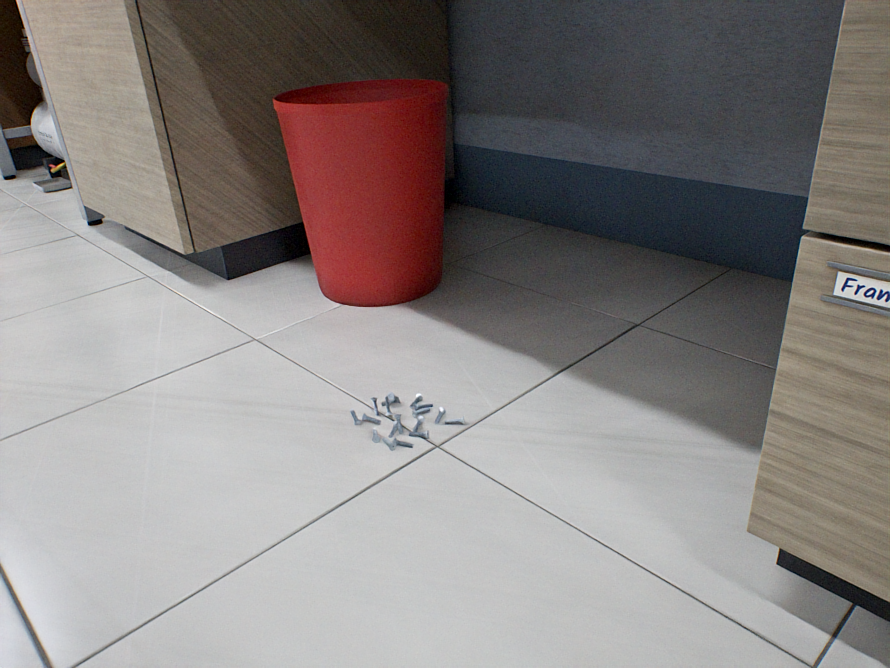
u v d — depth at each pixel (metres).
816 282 0.420
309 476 0.732
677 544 0.615
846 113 0.377
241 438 0.803
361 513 0.675
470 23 1.404
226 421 0.837
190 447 0.792
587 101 1.268
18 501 0.723
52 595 0.603
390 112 0.964
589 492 0.684
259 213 1.251
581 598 0.567
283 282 1.236
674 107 1.150
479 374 0.903
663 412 0.801
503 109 1.420
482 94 1.448
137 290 1.242
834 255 0.407
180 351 1.013
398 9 1.327
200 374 0.947
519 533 0.638
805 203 1.051
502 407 0.833
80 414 0.871
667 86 1.146
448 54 1.445
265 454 0.772
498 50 1.376
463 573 0.598
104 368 0.979
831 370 0.432
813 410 0.450
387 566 0.611
